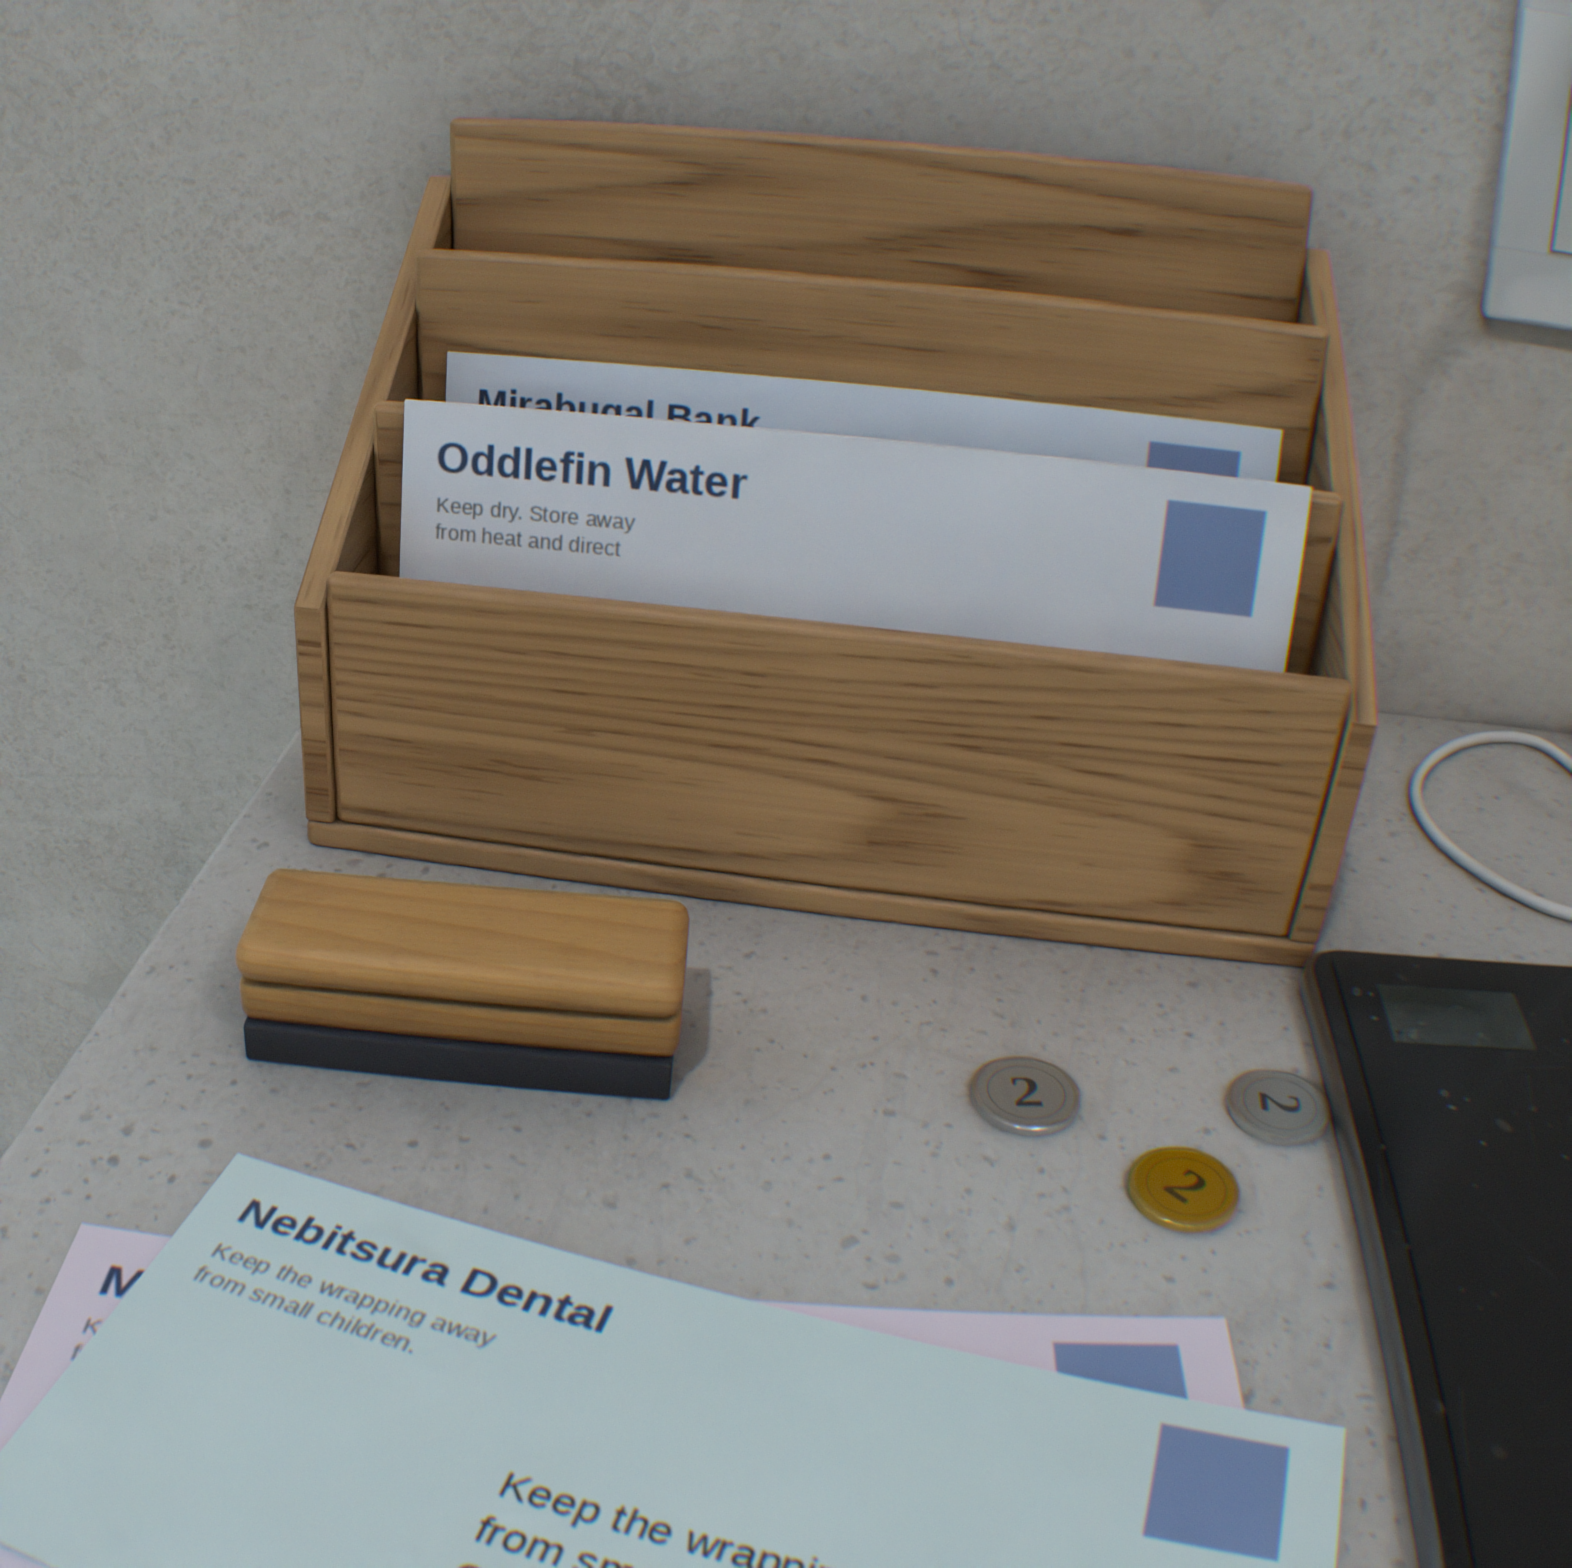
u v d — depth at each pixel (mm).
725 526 423
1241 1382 278
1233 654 392
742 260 478
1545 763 462
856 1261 318
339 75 517
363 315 550
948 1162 341
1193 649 395
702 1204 335
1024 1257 314
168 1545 263
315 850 457
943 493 404
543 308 462
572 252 493
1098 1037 372
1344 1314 289
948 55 459
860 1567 251
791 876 420
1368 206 437
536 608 409
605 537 433
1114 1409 274
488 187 491
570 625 408
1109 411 424
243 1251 325
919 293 429
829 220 466
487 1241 326
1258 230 427
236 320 564
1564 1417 246
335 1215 333
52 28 537
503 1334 304
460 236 501
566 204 487
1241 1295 297
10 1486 274
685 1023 387
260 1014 376
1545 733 477
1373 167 431
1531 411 443
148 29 528
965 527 405
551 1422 284
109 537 616
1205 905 388
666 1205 336
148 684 639
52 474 611
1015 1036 375
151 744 651
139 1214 339
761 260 477
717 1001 394
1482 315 437
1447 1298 277
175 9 522
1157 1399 274
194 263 559
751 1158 347
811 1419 280
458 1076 372
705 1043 381
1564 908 390
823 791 407
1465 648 481
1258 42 428
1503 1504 233
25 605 640
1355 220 440
